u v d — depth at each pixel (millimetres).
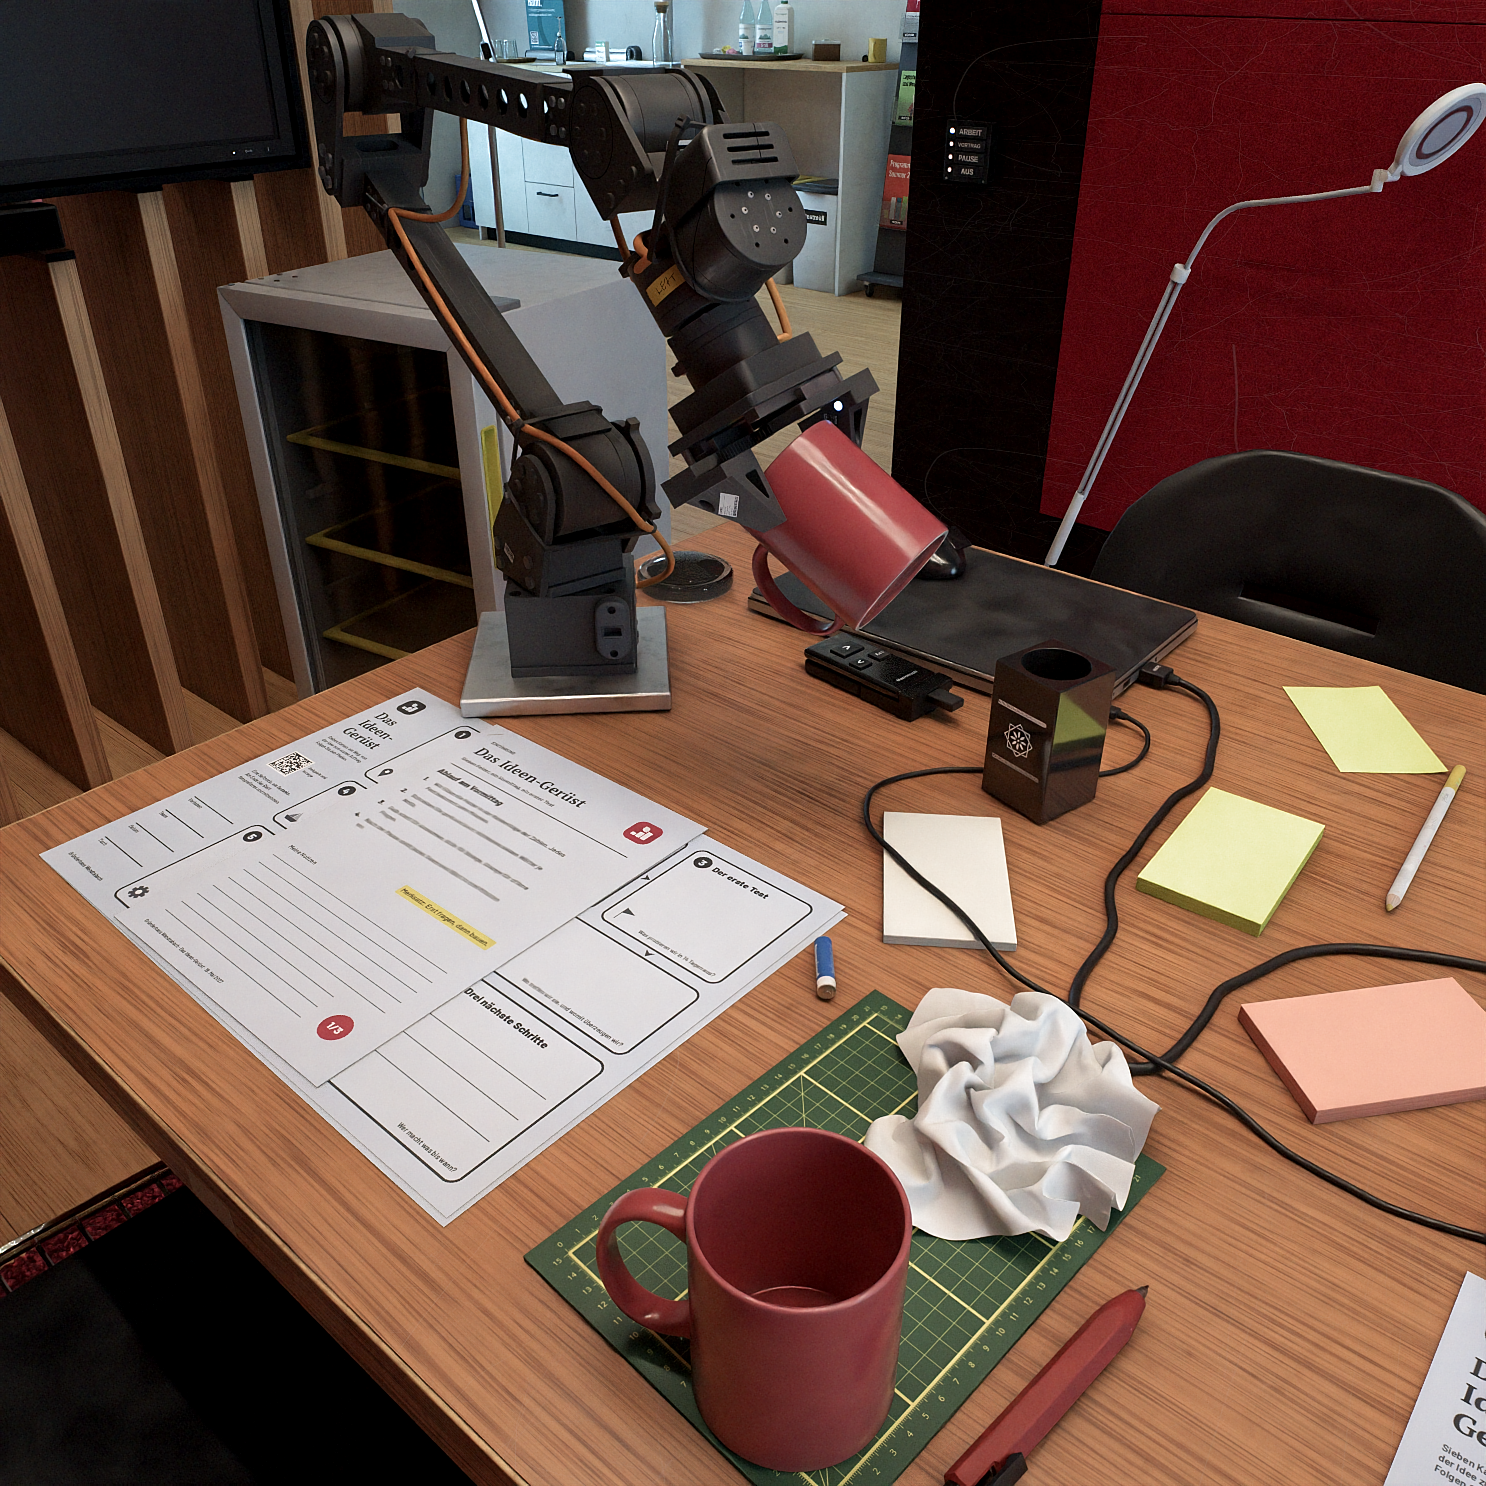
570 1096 628
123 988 695
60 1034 681
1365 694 987
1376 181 1620
